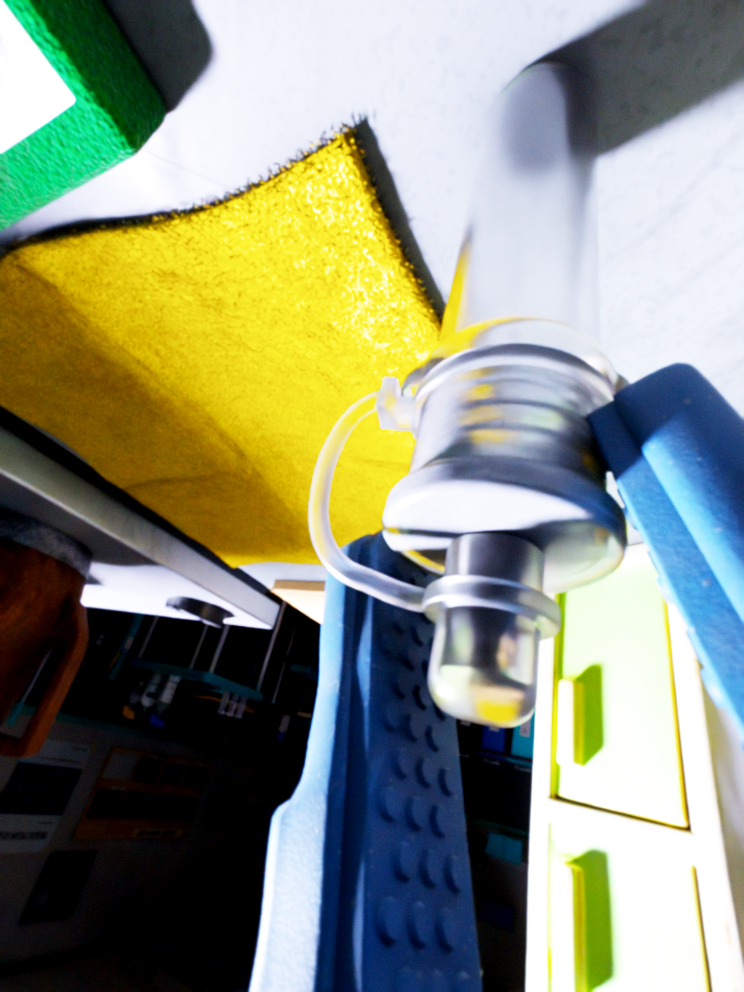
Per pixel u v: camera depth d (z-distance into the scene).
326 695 0.056
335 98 0.112
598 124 0.105
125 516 0.403
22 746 0.357
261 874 4.697
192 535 0.384
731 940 0.160
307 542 0.344
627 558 0.248
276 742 4.978
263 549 0.378
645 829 0.190
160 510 0.357
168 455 0.276
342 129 0.113
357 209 0.128
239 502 0.311
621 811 0.201
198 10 0.105
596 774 0.214
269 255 0.147
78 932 3.194
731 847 0.173
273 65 0.110
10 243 0.166
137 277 0.165
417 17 0.098
